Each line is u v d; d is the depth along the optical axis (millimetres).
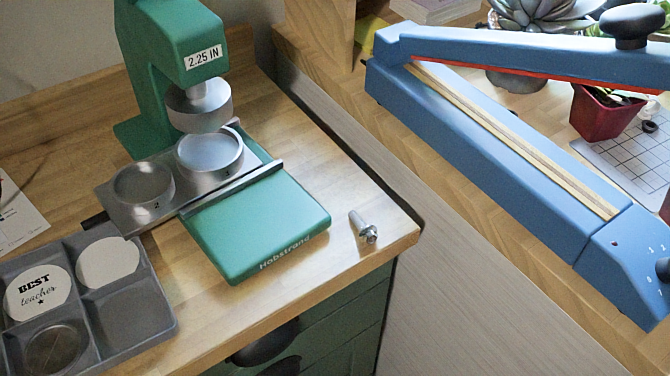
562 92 732
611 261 474
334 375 902
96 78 697
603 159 637
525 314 592
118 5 552
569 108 708
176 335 524
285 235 580
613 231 490
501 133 578
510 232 560
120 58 740
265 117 756
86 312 525
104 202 591
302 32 797
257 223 591
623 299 481
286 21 826
